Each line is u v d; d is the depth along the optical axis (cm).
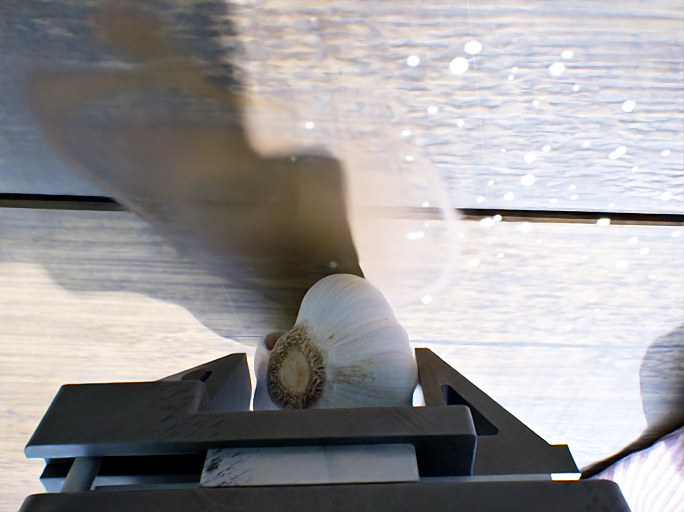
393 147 15.0
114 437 10.2
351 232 16.3
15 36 13.1
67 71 13.5
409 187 15.7
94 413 10.7
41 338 18.1
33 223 15.8
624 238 17.0
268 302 17.7
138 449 10.2
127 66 13.5
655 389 20.7
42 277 16.8
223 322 18.1
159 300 17.5
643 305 18.5
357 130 14.7
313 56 13.6
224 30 13.2
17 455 21.2
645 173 15.8
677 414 21.6
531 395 20.6
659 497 23.8
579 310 18.5
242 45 13.4
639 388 20.7
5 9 12.7
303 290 17.5
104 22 12.9
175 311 17.7
